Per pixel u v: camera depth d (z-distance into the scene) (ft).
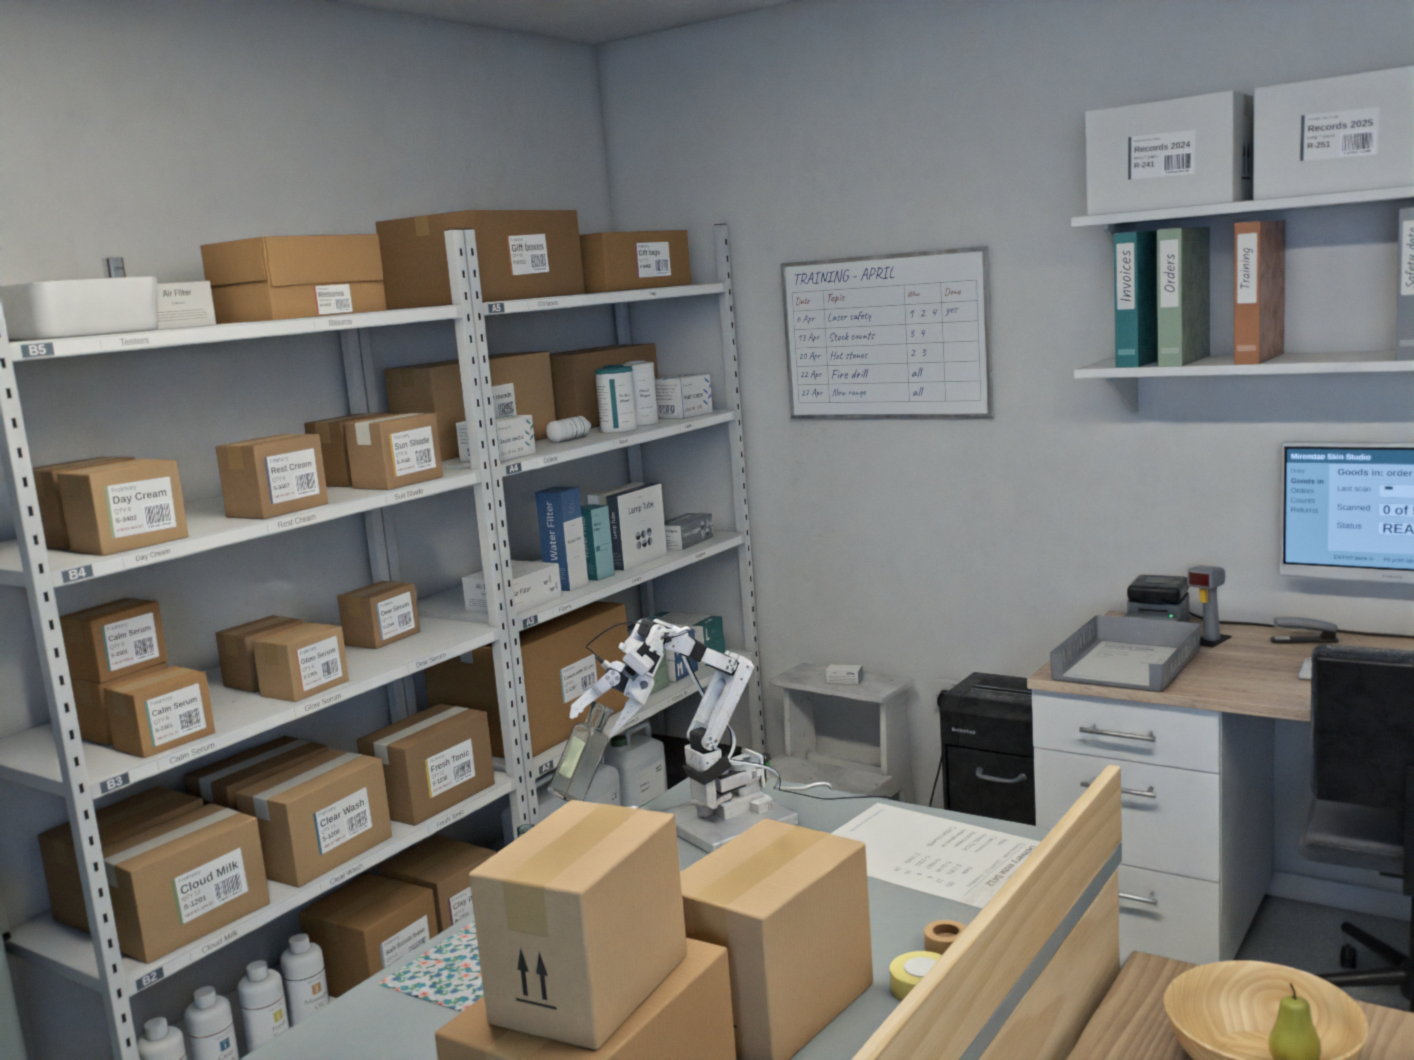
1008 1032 4.702
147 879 7.900
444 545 11.763
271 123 10.021
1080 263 10.911
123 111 9.012
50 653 7.247
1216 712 9.068
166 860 7.993
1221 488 10.644
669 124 12.913
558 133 12.792
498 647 10.315
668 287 11.960
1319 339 10.002
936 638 12.418
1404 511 9.653
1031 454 11.502
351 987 9.662
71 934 8.408
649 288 11.881
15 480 7.043
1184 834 9.382
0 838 8.535
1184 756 9.263
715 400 13.288
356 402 10.663
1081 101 10.634
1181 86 10.183
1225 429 10.530
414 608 10.245
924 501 12.189
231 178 9.750
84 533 7.643
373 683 9.224
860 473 12.513
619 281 11.635
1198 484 10.741
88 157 8.818
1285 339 10.138
